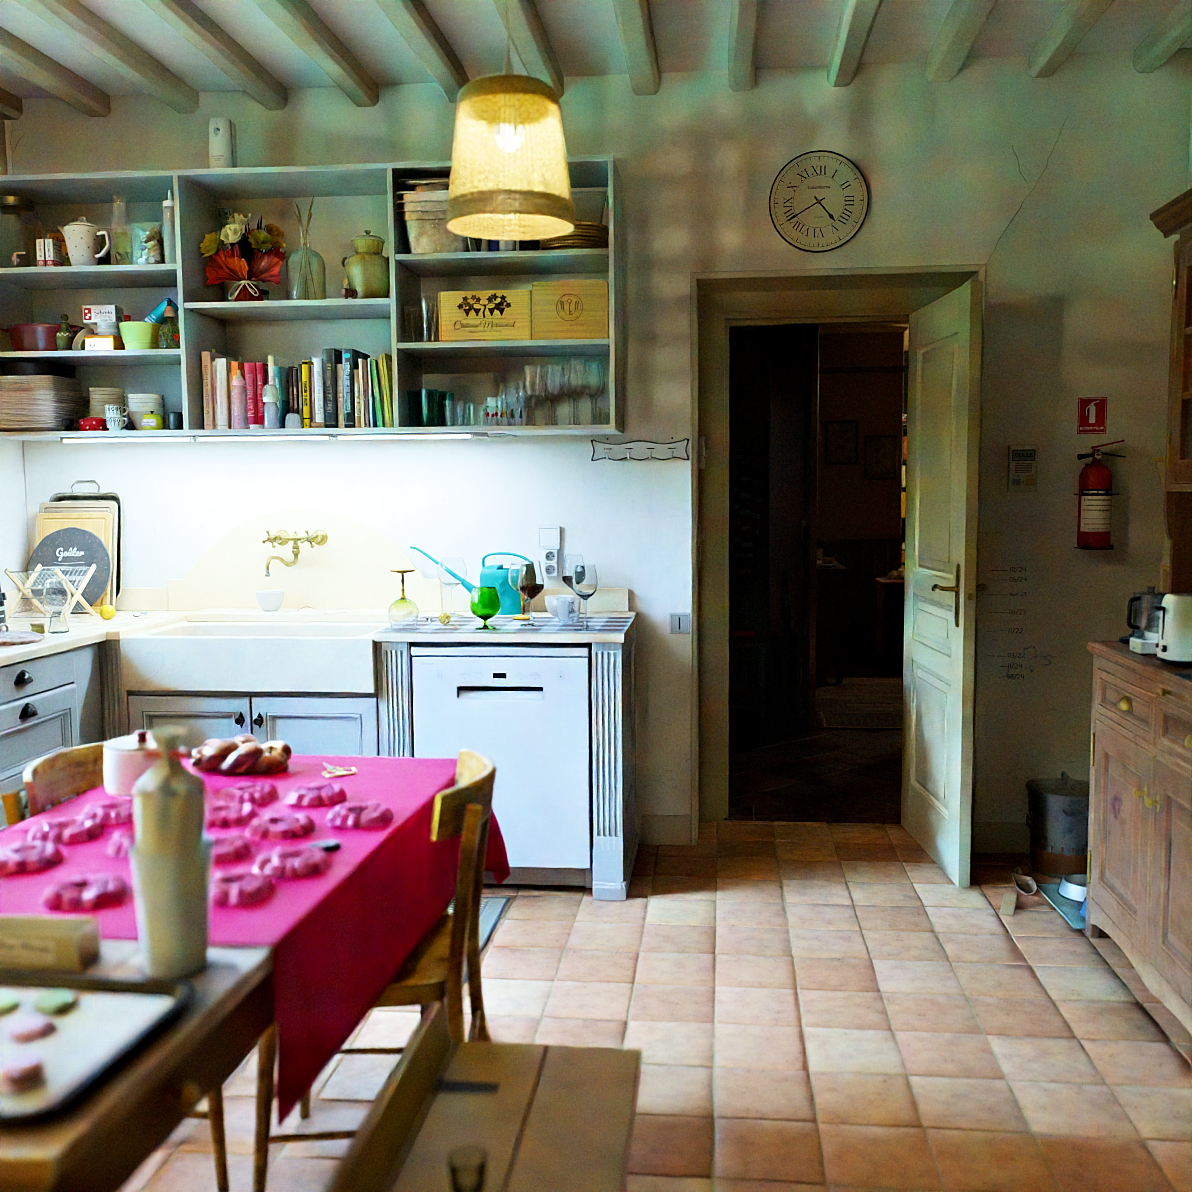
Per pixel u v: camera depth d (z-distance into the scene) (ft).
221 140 13.707
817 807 16.372
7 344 14.388
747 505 22.831
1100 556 13.902
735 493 23.020
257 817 7.232
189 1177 7.725
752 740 20.694
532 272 14.108
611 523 14.449
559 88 13.758
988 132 13.590
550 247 13.178
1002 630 14.095
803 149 13.812
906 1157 7.879
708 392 15.217
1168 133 13.398
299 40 12.180
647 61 12.824
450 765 8.586
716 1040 9.550
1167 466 11.126
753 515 23.096
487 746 12.788
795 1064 9.141
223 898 5.758
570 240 13.064
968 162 13.642
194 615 14.378
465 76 13.786
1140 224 13.517
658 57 13.396
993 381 13.839
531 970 10.944
